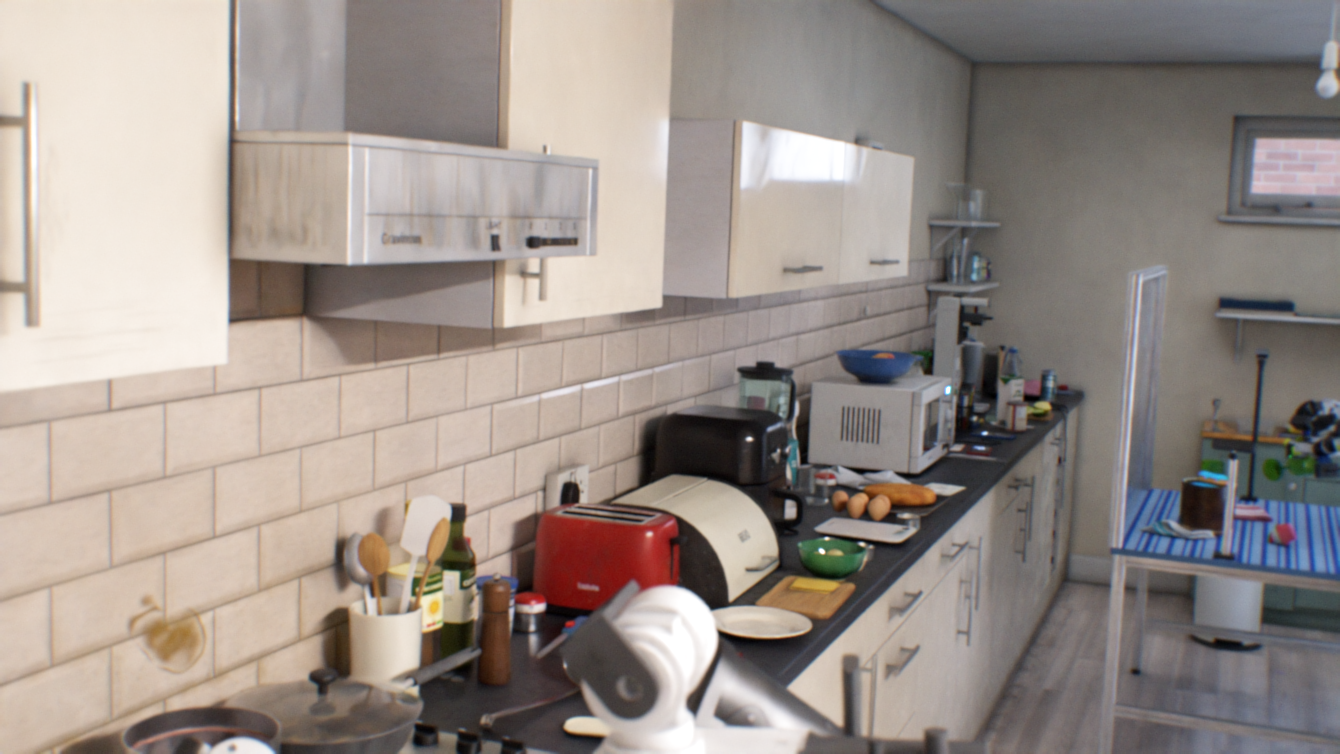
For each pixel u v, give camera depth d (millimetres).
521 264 2116
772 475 3395
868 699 3256
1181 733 4984
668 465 3384
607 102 2348
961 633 4268
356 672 2255
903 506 3928
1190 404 6790
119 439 1856
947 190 6702
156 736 1807
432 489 2590
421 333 2515
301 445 2223
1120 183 6812
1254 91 6569
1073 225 6906
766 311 4306
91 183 1325
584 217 1968
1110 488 6955
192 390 1978
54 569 1770
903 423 4458
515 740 2062
